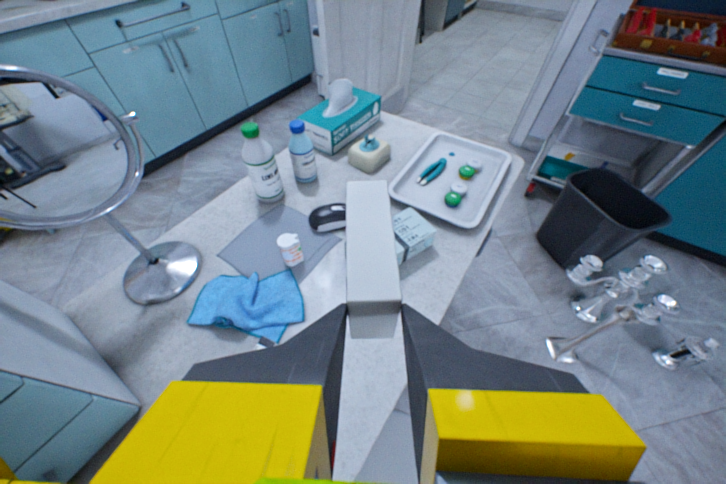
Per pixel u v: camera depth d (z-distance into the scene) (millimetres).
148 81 1631
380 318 132
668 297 1028
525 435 54
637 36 1065
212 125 2067
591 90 1220
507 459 55
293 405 61
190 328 460
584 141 1801
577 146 1840
